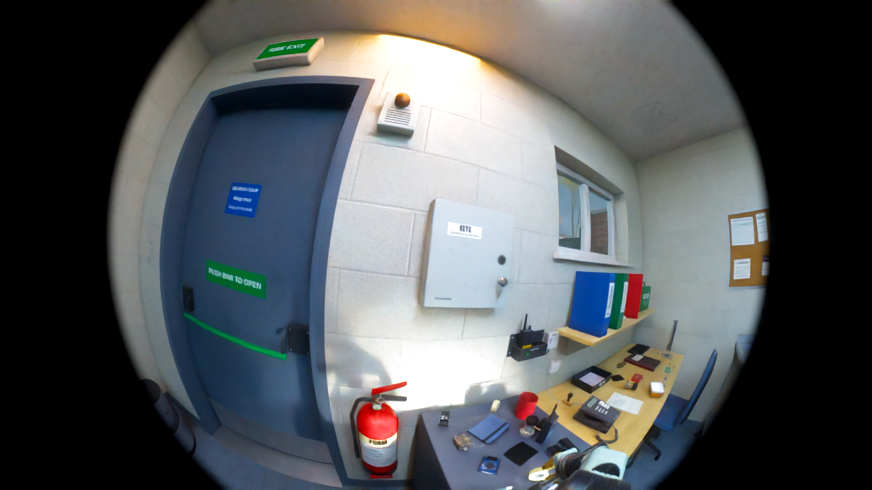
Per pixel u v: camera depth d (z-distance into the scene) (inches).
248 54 16.97
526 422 17.19
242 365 19.91
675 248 35.19
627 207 45.83
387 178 25.29
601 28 14.10
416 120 25.36
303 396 23.23
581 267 35.16
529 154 32.90
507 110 32.57
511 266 29.71
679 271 32.41
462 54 31.27
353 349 22.25
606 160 43.50
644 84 20.34
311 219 27.14
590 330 26.75
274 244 24.96
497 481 9.36
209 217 20.37
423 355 24.82
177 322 12.47
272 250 24.78
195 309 17.17
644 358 29.81
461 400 25.76
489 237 25.62
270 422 19.09
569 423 18.75
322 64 22.90
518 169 31.69
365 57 25.26
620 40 13.96
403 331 24.38
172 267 13.62
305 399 23.24
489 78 32.39
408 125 24.78
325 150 28.27
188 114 12.28
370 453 15.02
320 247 22.04
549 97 37.83
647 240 47.76
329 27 22.55
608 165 43.58
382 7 20.05
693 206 27.44
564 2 12.58
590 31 16.35
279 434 18.96
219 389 15.69
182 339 12.56
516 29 23.22
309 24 19.86
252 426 16.64
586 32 17.12
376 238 24.38
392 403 22.75
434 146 27.54
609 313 25.37
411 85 27.31
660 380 17.80
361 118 24.69
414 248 25.67
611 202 49.90
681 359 19.36
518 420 20.28
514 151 31.85
